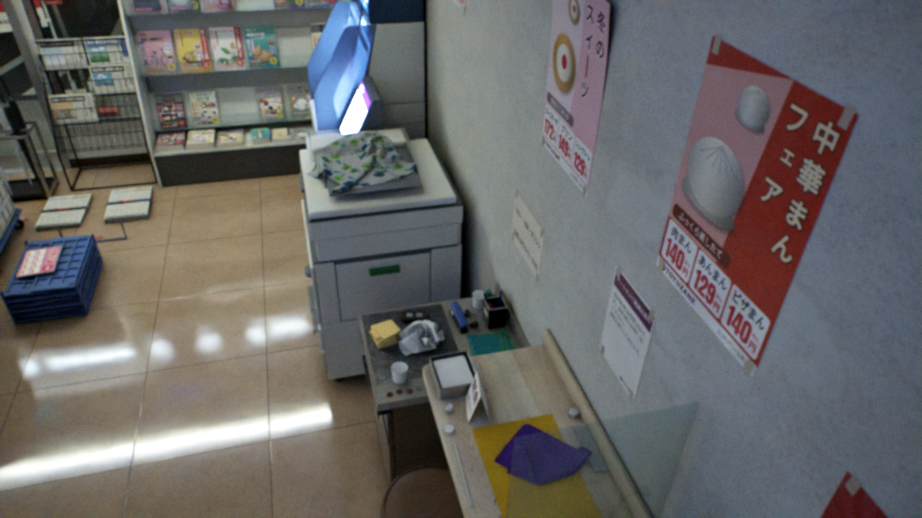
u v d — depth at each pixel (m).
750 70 1.120
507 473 1.859
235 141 4.948
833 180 0.979
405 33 3.481
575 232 1.932
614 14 1.544
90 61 4.728
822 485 1.086
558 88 1.914
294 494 2.875
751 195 1.158
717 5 1.183
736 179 1.191
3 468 2.953
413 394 2.358
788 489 1.168
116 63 4.774
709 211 1.282
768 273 1.141
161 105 4.906
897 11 0.846
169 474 2.943
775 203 1.102
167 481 2.914
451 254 3.096
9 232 4.242
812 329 1.060
